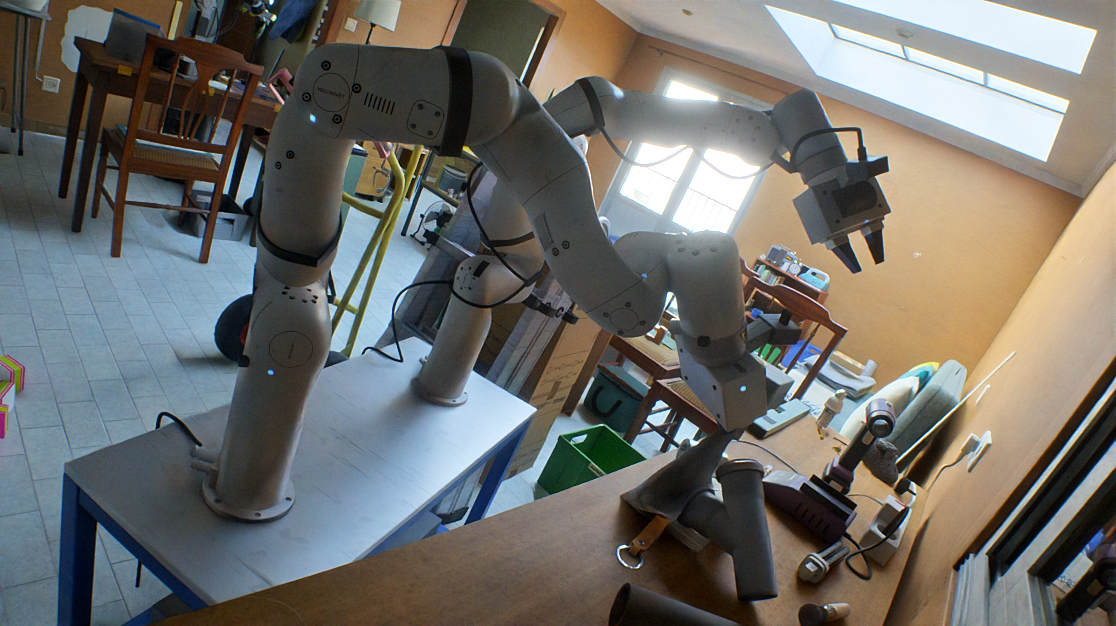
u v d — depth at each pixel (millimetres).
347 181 3120
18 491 1180
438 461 1040
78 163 2940
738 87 5558
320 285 747
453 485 1043
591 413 2855
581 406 2880
